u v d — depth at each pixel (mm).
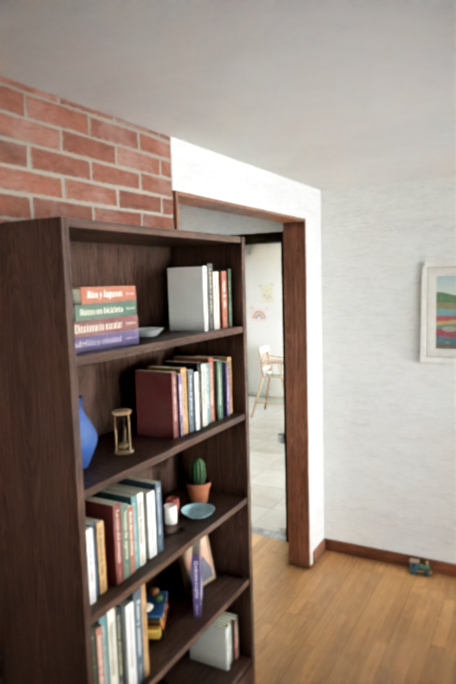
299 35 1317
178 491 2230
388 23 1268
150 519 1690
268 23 1251
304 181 3321
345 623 3089
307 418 3565
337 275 3690
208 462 2214
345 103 1845
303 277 3476
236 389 2120
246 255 8921
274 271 8726
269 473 5501
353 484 3793
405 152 2610
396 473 3648
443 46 1405
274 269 8723
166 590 2118
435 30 1311
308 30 1292
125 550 1577
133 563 1613
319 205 3678
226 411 2078
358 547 3812
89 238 1652
